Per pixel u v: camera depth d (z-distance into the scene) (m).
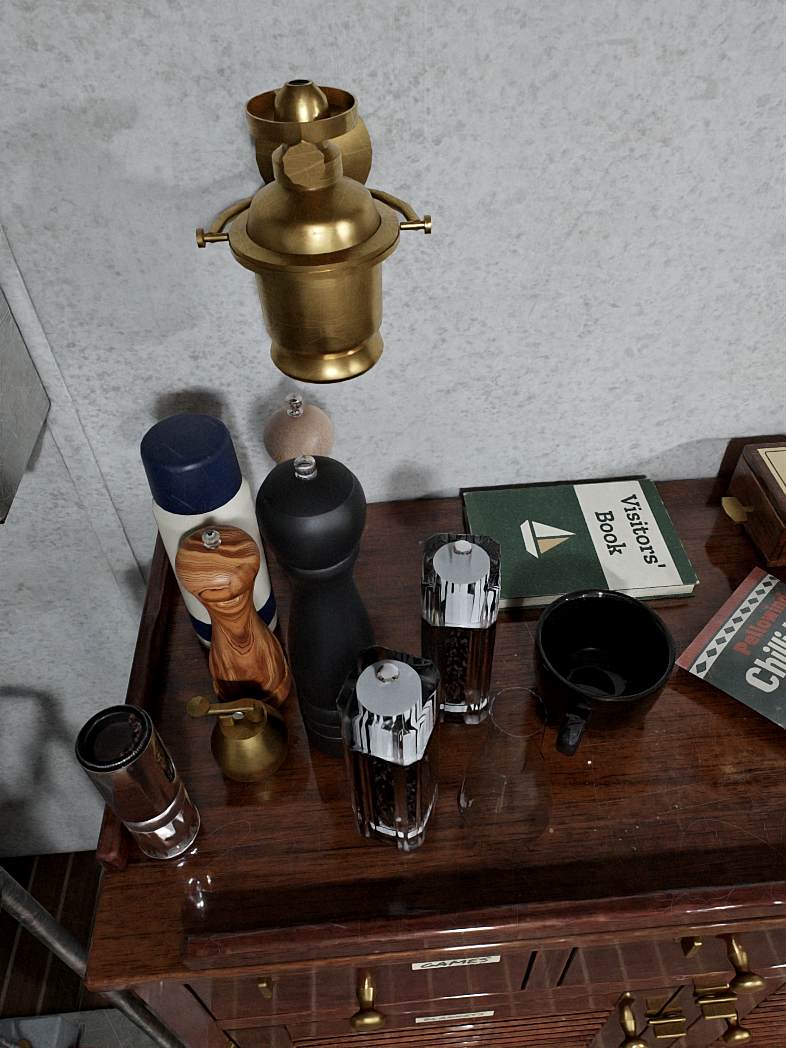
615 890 0.572
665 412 0.812
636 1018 0.813
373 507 0.861
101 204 0.615
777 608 0.699
